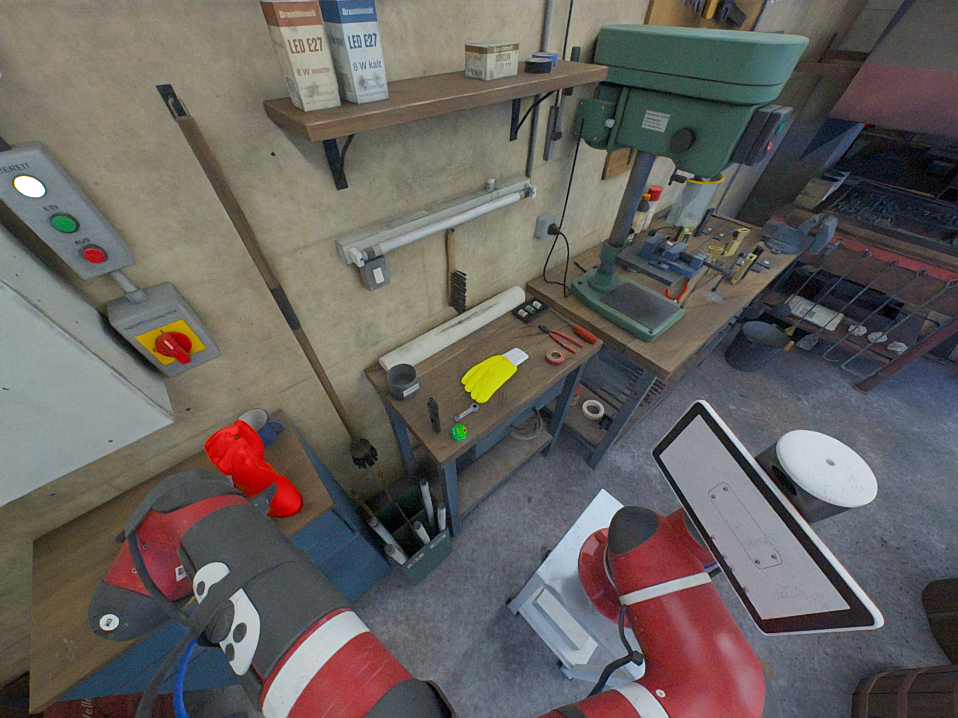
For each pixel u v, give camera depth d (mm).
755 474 390
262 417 940
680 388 2178
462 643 1349
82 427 543
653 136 939
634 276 1478
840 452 345
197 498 379
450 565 1529
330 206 765
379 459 1557
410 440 1639
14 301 415
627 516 560
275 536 359
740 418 2027
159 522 377
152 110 517
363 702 245
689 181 922
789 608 376
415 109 572
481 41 764
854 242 1858
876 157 2637
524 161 1056
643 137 959
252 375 890
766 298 2388
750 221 2978
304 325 901
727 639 427
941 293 1718
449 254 1062
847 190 2174
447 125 828
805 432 362
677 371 2057
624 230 1178
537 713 1219
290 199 706
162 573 395
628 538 524
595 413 1863
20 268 457
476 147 917
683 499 515
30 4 408
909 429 1971
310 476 870
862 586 1466
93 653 644
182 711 206
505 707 1230
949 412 2045
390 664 277
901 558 1535
